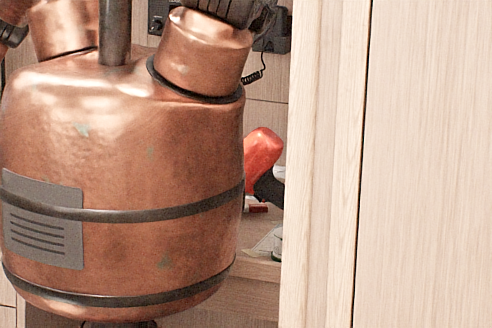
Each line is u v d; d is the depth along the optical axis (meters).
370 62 1.462
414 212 1.485
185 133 2.051
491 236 1.461
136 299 2.084
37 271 2.103
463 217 1.467
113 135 2.008
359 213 1.521
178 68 2.062
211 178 2.104
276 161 2.671
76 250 2.052
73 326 2.894
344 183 1.503
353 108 1.478
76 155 2.019
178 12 2.092
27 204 2.073
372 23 1.451
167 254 2.078
